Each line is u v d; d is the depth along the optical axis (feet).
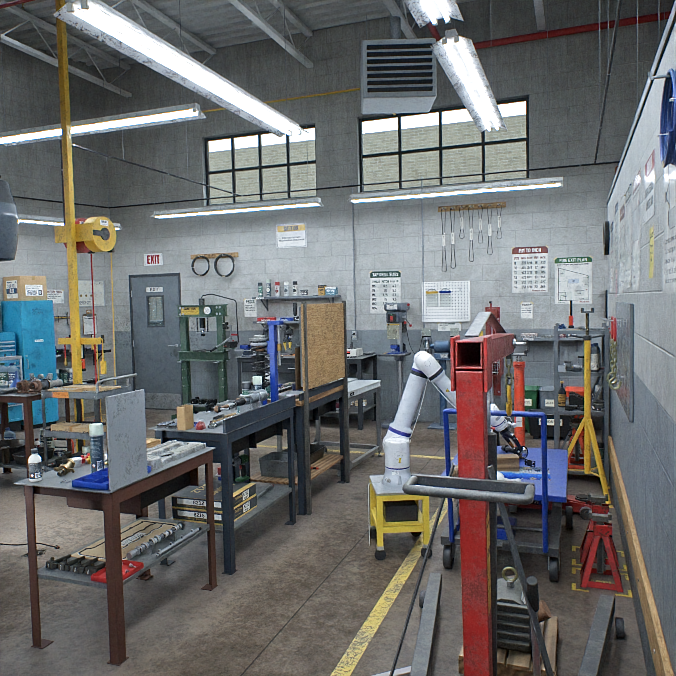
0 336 26.925
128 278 32.550
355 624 10.441
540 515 15.436
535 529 12.232
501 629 8.995
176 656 9.612
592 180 24.660
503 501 5.360
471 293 26.542
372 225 27.858
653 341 8.125
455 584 11.817
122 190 32.349
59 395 17.529
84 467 10.641
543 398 24.425
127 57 30.667
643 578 8.653
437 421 27.378
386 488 13.205
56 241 19.503
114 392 17.729
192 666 9.337
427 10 12.193
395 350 26.182
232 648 9.799
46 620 10.811
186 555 13.474
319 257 28.819
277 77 29.000
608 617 9.359
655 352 7.927
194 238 31.043
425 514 12.959
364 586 11.821
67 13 9.604
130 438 9.626
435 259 26.982
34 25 26.243
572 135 24.812
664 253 7.102
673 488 6.505
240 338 30.491
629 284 11.552
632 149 10.989
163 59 11.510
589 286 24.928
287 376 29.743
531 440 23.513
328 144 28.340
